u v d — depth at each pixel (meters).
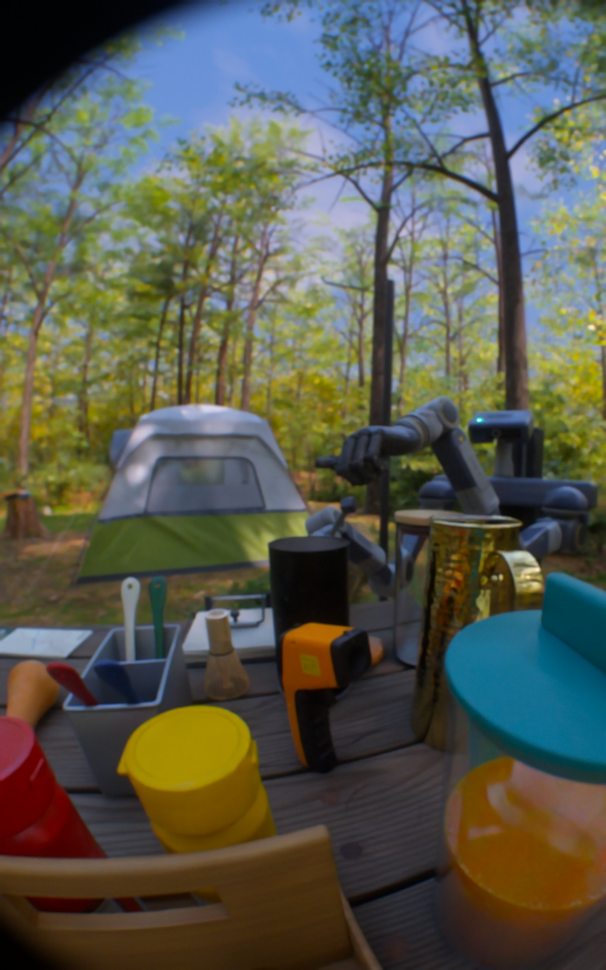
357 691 0.438
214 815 0.092
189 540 3.463
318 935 0.105
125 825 0.184
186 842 0.090
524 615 0.177
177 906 0.130
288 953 0.098
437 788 0.279
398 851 0.210
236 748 0.111
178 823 0.086
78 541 4.571
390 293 1.560
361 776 0.292
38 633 0.442
